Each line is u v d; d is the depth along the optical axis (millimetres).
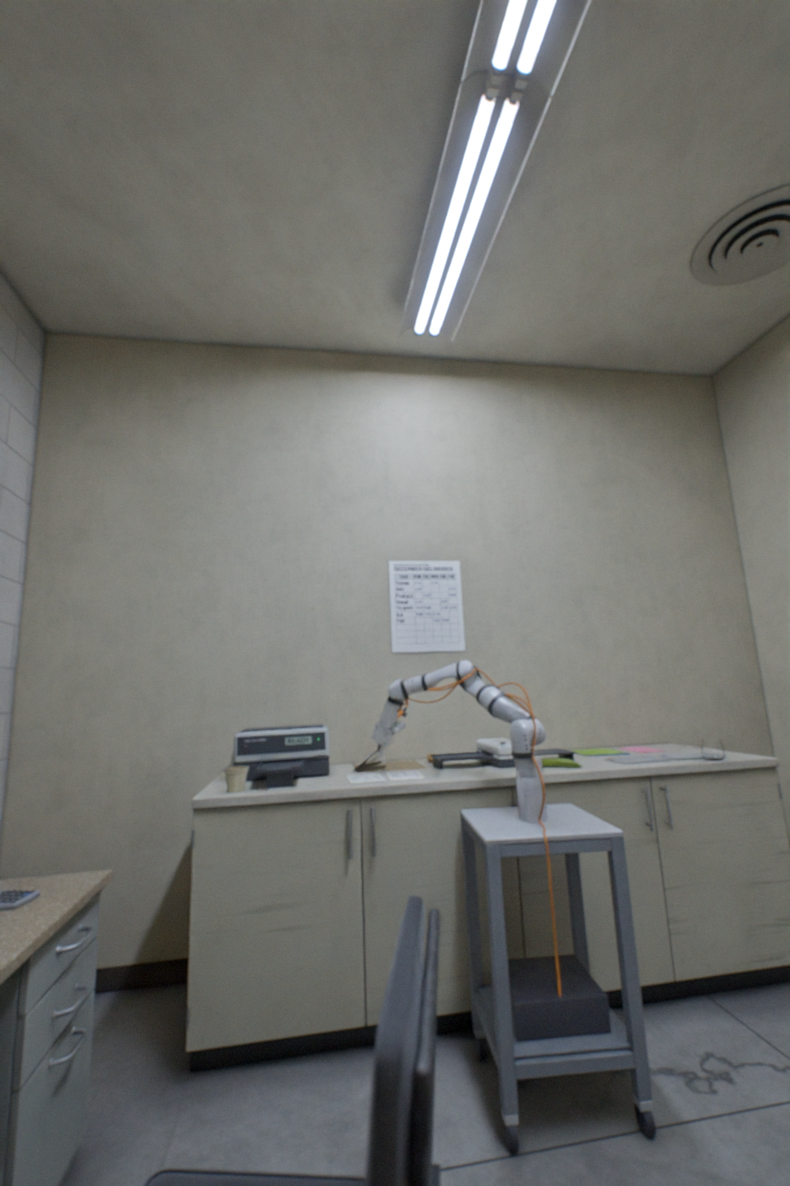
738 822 2190
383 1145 499
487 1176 1361
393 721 2317
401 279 2533
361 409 3009
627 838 2103
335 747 2643
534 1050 1503
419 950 755
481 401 3143
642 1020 1504
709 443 3351
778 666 2985
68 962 1384
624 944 1538
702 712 2999
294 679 2673
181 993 2269
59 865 2360
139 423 2789
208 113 1782
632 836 2107
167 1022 2068
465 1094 1639
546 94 1766
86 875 1576
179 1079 1754
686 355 3216
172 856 2438
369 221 2214
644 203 2183
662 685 2990
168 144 1876
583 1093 1624
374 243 2324
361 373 3051
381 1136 500
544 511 3075
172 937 2379
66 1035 1368
